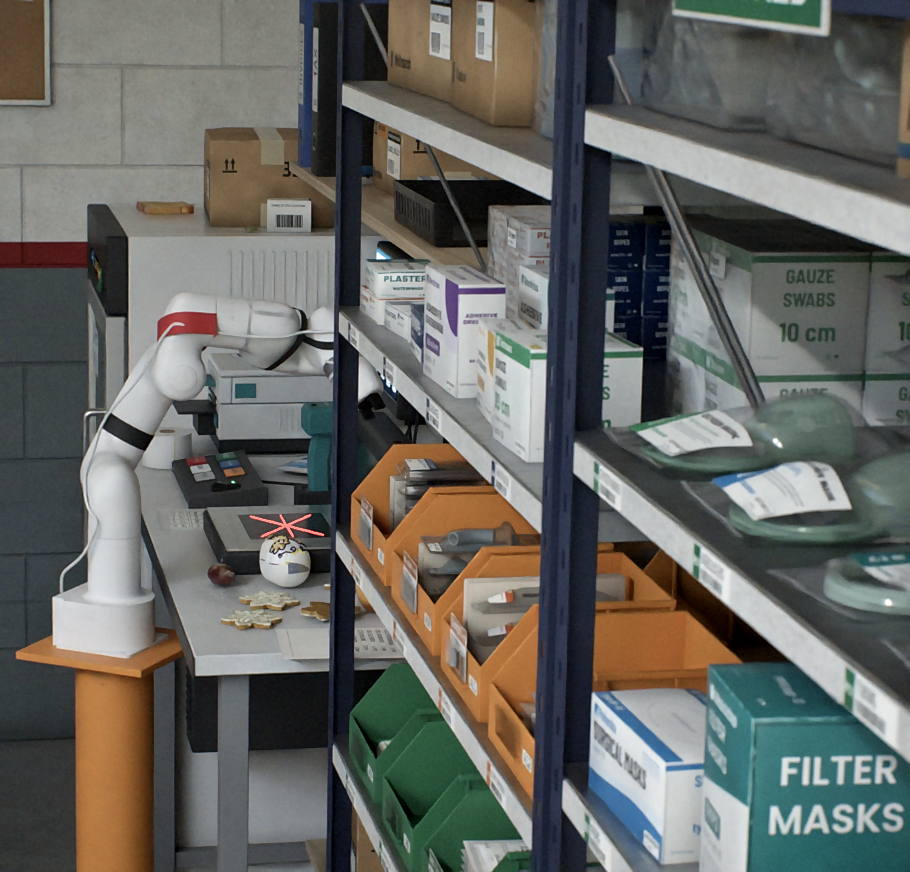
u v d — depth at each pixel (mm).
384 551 3133
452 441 2649
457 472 3286
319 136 4683
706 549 1790
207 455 4702
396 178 4349
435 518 3080
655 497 1936
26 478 5834
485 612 2727
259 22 5731
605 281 2165
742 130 1887
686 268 2486
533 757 2372
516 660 2552
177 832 4771
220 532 4059
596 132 2059
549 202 4055
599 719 2148
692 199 2202
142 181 5751
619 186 2187
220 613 3742
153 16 5682
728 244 2355
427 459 3339
